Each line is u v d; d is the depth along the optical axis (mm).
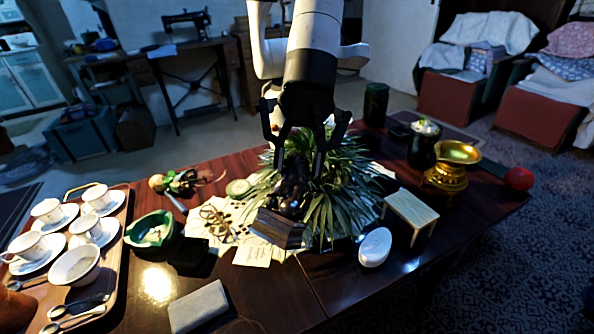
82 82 2091
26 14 2884
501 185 611
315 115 337
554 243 1102
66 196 638
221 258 490
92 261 460
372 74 3223
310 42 307
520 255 1069
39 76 3080
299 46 312
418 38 2472
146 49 1856
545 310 868
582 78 1485
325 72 316
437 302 939
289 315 393
